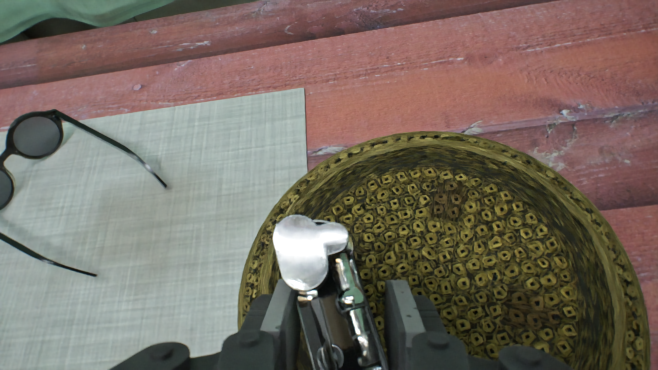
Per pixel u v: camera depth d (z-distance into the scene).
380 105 0.396
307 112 0.404
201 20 0.490
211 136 0.404
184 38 0.480
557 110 0.365
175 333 0.320
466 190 0.220
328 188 0.232
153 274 0.345
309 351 0.132
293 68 0.434
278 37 0.458
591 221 0.208
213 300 0.328
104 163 0.408
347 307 0.127
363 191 0.227
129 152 0.373
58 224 0.382
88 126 0.393
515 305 0.191
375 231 0.216
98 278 0.351
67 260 0.363
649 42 0.384
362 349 0.124
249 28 0.472
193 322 0.322
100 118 0.436
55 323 0.338
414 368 0.093
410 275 0.203
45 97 0.468
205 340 0.314
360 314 0.127
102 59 0.484
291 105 0.407
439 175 0.227
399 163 0.234
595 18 0.406
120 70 0.471
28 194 0.403
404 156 0.235
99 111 0.446
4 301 0.354
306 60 0.436
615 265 0.196
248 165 0.382
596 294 0.188
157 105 0.438
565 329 0.184
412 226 0.215
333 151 0.379
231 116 0.412
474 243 0.206
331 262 0.134
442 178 0.226
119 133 0.423
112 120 0.432
